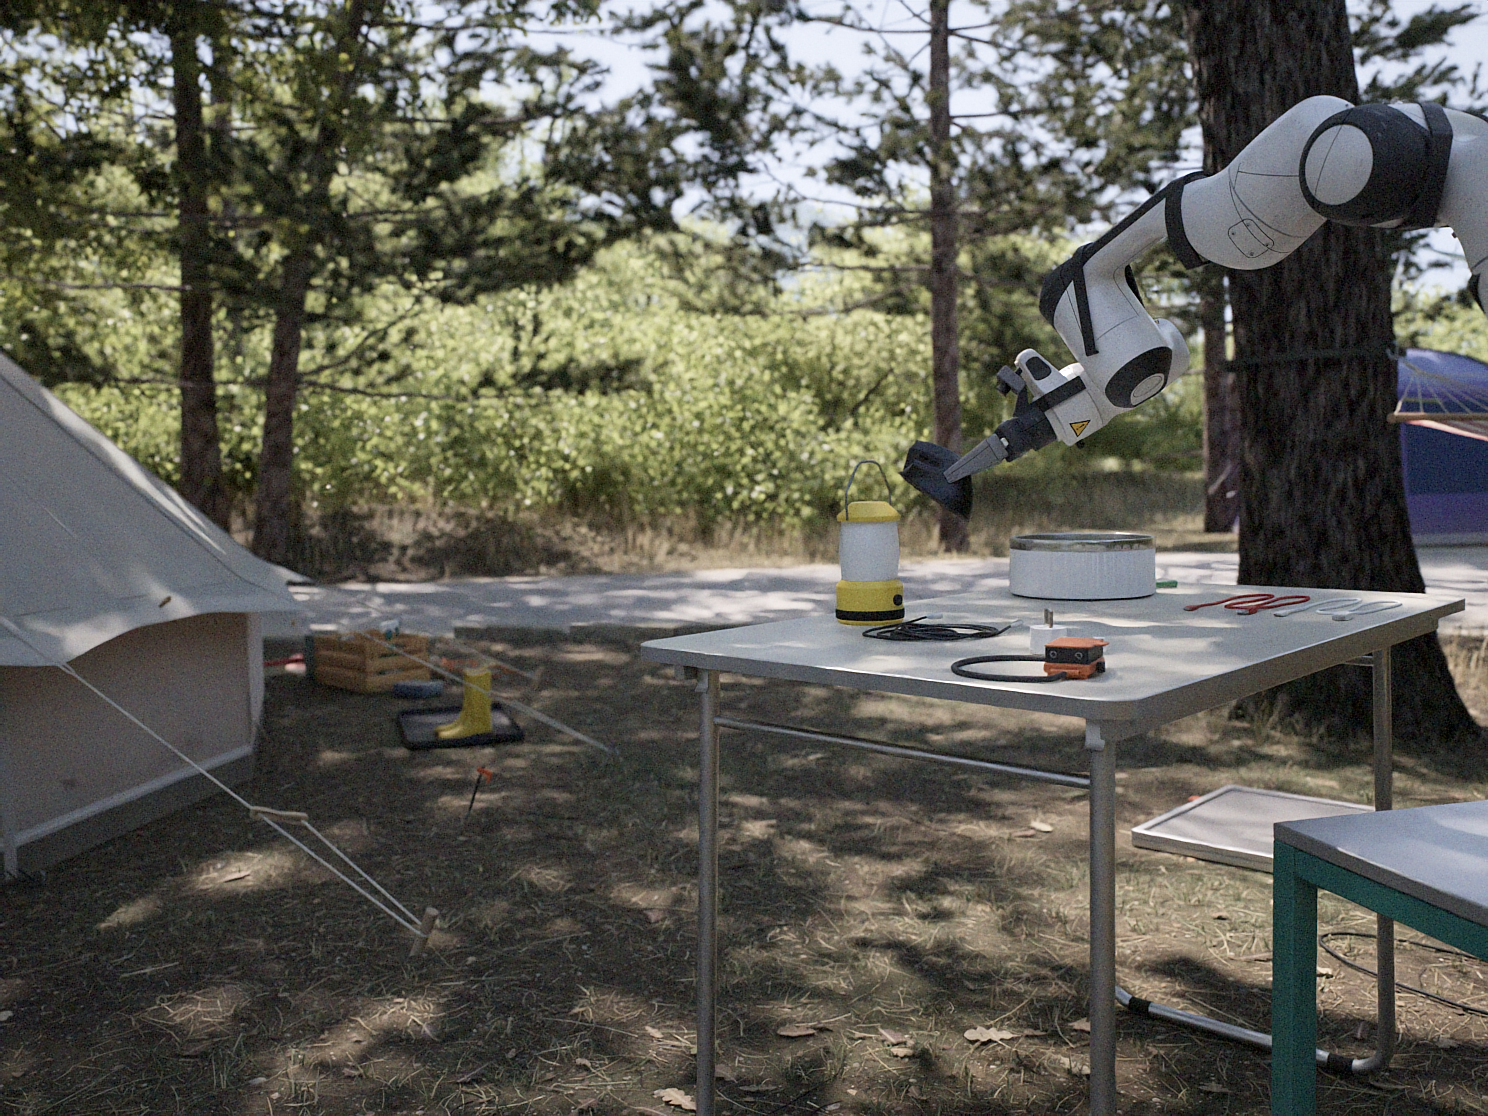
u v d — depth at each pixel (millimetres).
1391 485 4196
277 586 4036
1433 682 4095
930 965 2324
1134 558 1808
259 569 4361
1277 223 1284
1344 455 4179
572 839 3145
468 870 2935
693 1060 1962
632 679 5559
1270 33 4156
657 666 5907
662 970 2311
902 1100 1832
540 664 6046
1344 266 4171
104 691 3222
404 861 3011
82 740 3144
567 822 3319
